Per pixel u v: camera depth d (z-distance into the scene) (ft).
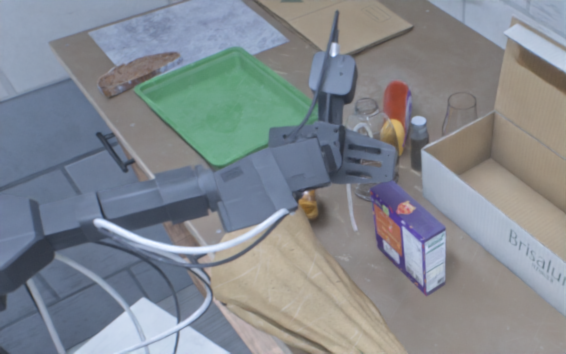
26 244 1.574
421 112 3.871
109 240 5.608
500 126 3.365
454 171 3.434
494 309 2.926
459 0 4.498
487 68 4.206
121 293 6.080
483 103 3.953
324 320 2.496
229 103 3.839
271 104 3.848
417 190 3.423
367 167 2.304
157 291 6.369
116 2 4.407
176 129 3.453
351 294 2.613
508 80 3.152
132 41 4.248
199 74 3.914
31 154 4.681
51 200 5.012
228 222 1.842
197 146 3.369
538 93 3.039
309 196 3.056
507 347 2.794
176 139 3.625
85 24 4.364
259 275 2.475
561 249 3.166
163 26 4.383
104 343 3.065
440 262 2.835
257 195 1.858
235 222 1.841
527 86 3.073
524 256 2.893
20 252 1.561
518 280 3.043
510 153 3.424
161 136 3.638
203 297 6.542
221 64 3.983
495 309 2.926
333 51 2.117
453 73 4.154
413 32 4.465
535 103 3.082
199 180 1.785
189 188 1.780
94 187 5.189
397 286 2.993
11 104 4.375
